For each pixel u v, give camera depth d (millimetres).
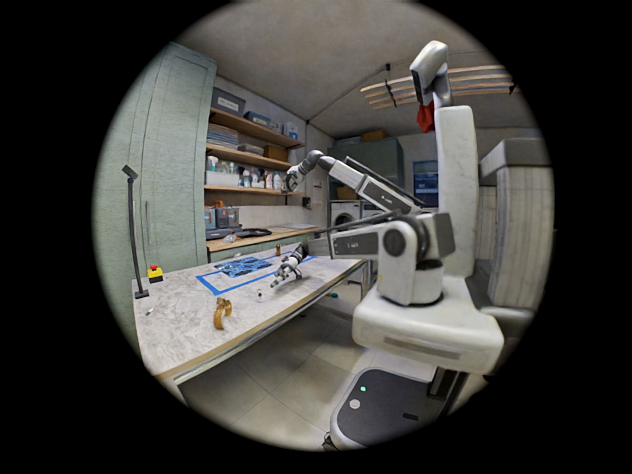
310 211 2917
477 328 212
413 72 401
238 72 1449
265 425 613
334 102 2102
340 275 917
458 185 408
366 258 442
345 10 842
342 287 2428
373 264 2350
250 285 748
